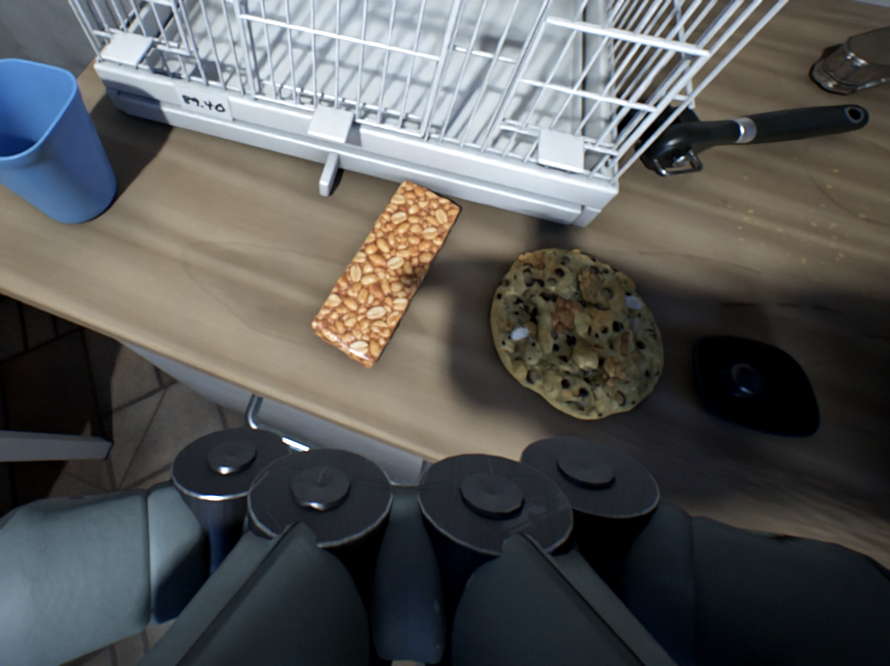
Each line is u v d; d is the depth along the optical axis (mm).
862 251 338
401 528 55
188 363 295
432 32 434
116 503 59
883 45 390
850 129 377
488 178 327
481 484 59
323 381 287
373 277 306
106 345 1131
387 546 54
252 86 312
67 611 52
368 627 52
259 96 319
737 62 432
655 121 352
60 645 52
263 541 52
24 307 1174
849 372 295
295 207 348
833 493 263
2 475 993
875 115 403
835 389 290
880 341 306
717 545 52
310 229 339
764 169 372
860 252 337
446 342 301
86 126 291
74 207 313
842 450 273
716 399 278
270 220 342
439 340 301
